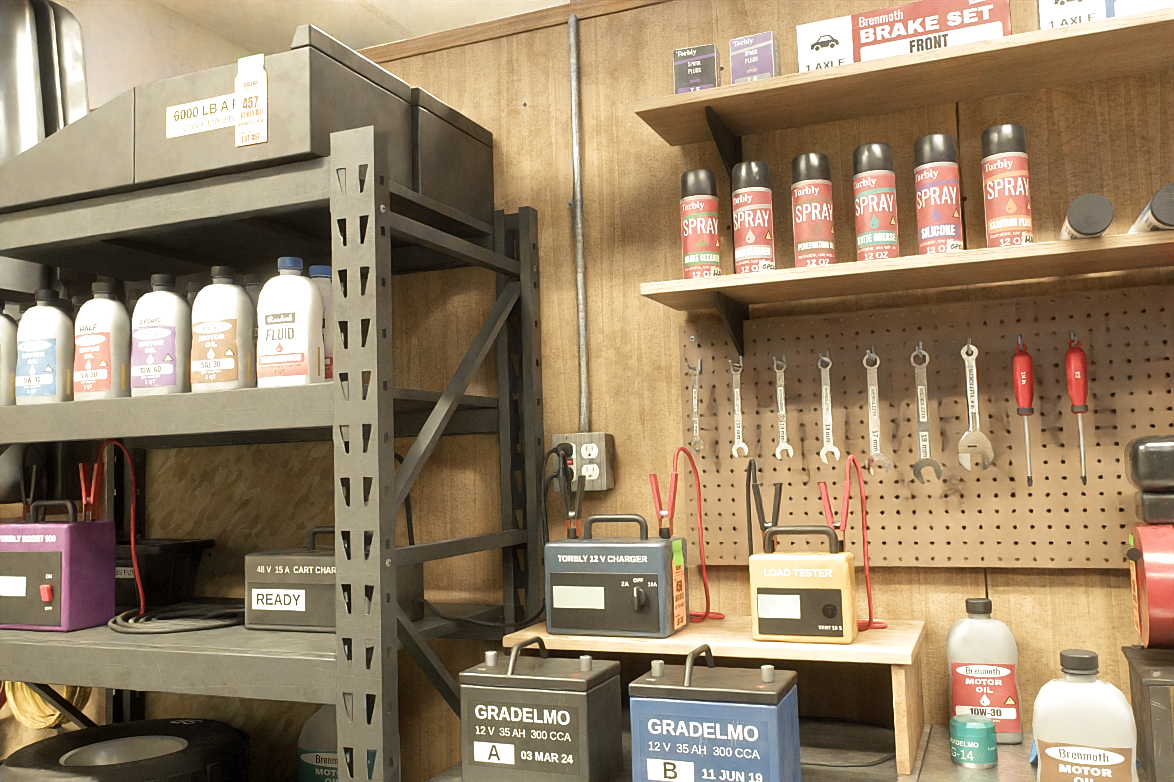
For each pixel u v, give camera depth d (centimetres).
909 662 139.5
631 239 190.9
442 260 200.3
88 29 305.5
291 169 152.3
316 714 196.6
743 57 169.7
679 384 185.5
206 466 226.8
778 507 156.5
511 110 202.5
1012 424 160.8
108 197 166.5
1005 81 159.3
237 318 164.3
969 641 154.4
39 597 177.8
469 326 203.1
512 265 192.0
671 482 164.3
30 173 171.2
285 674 147.1
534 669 142.2
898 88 160.9
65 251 199.4
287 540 217.0
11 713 245.2
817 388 172.9
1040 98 164.9
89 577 180.2
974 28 151.7
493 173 201.5
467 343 203.1
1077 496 156.6
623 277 191.0
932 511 164.5
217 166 155.5
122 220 165.0
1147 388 153.8
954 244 153.7
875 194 157.8
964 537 162.4
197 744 189.5
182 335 170.2
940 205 154.1
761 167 166.3
